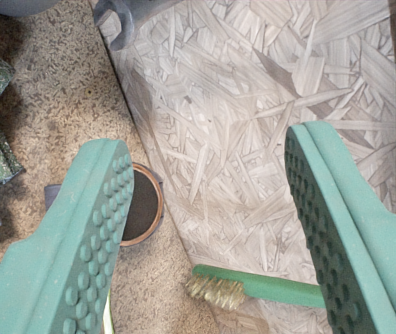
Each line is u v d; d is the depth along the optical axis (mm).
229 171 220
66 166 197
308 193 59
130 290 236
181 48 192
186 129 223
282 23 151
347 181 53
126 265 234
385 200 164
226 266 275
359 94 147
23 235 172
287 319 265
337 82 150
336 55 144
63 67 194
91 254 54
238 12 160
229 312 311
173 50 196
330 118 161
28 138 176
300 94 165
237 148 206
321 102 160
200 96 202
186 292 291
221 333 344
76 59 202
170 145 240
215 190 237
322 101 159
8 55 165
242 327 312
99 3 146
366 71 139
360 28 132
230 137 205
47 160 186
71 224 53
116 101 231
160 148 248
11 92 167
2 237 161
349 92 149
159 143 246
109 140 77
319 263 54
